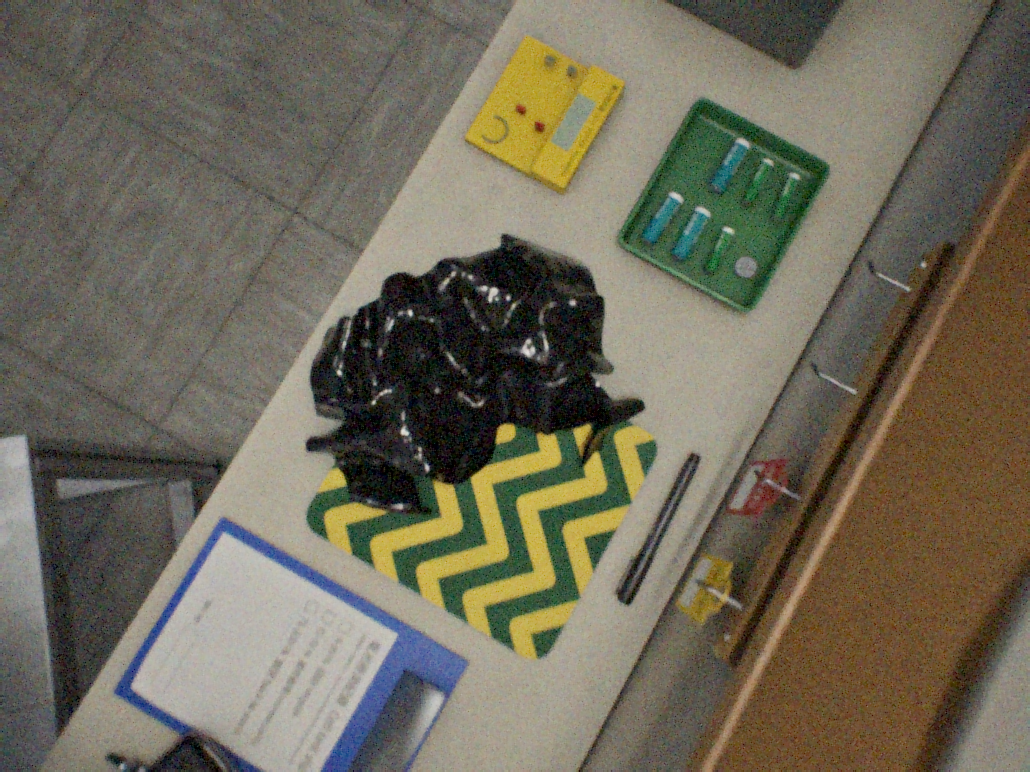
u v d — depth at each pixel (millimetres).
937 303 417
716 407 687
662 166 693
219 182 1478
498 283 676
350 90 1502
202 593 662
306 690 652
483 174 712
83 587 1386
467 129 717
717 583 478
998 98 569
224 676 654
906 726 257
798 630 372
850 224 708
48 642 835
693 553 681
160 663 655
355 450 620
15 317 1445
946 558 288
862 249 700
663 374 690
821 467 457
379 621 660
